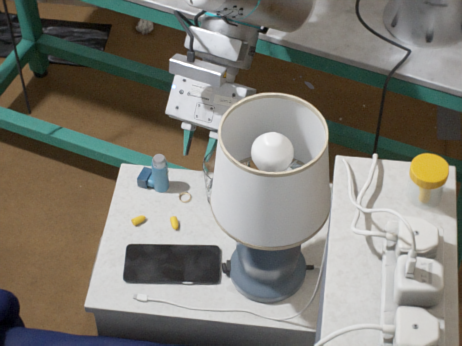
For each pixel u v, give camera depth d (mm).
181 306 1576
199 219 1690
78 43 2772
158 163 1673
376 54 1801
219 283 1607
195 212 1700
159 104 2626
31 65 2662
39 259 2309
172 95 1688
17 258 2312
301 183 1343
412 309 1006
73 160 2503
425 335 986
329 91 2652
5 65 2526
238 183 1353
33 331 1580
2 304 1573
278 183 1330
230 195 1382
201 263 1621
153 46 2769
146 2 1905
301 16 1577
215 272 1609
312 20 1861
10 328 1585
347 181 1185
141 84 2674
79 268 2292
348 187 1167
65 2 2877
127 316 1587
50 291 2253
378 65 1783
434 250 1062
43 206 2409
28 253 2321
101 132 2563
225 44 1612
